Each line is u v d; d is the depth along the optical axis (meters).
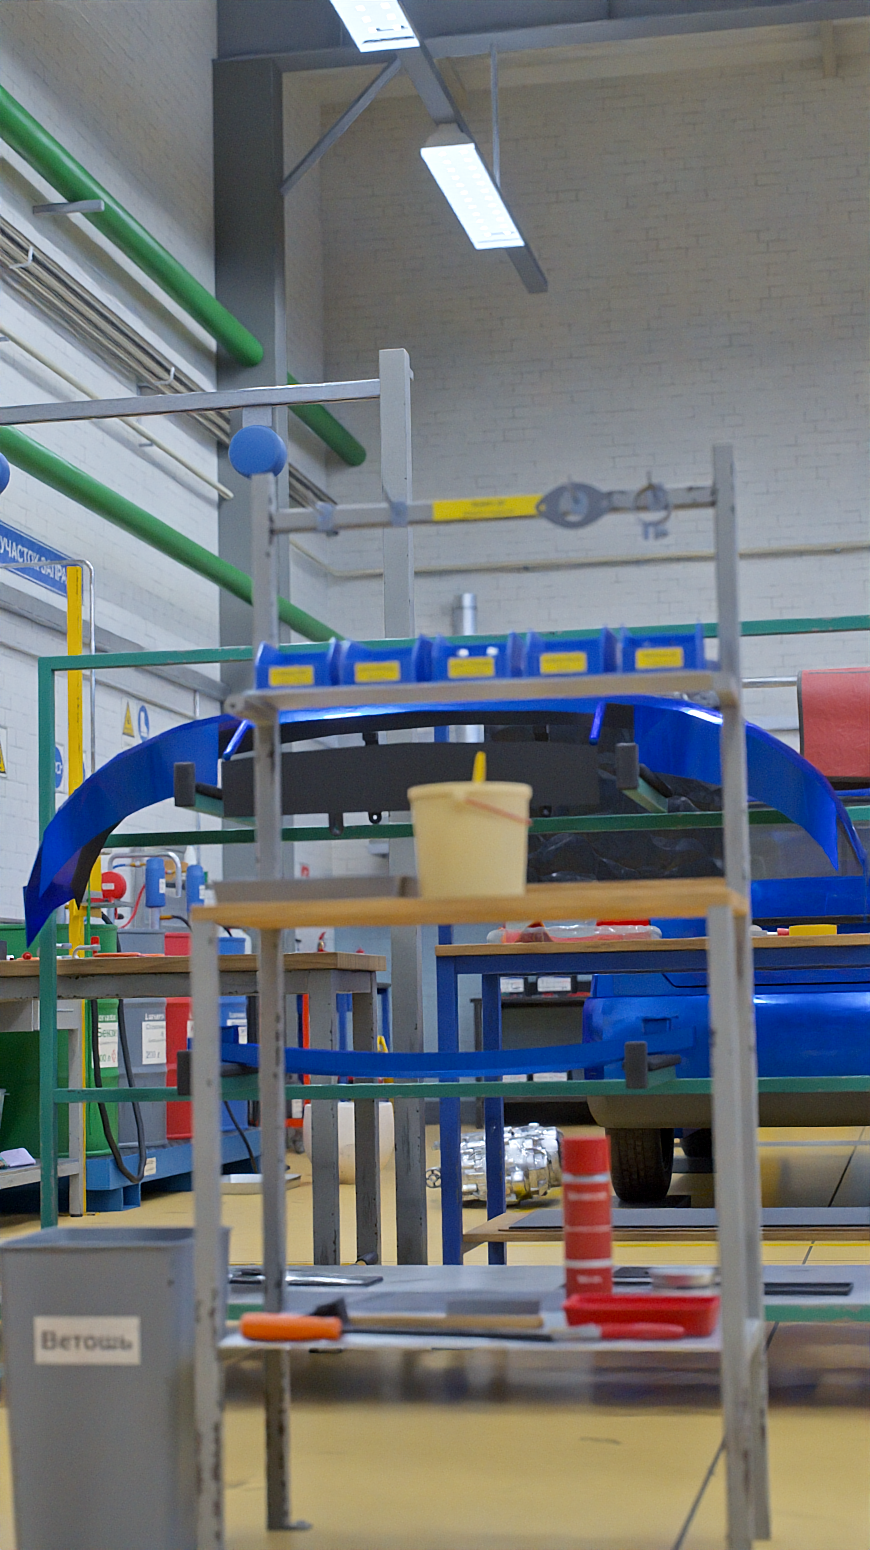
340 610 16.139
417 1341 3.106
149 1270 3.221
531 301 16.085
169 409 5.811
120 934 9.877
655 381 15.875
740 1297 3.001
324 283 16.373
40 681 5.300
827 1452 3.924
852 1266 4.821
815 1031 7.637
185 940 10.540
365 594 16.116
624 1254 7.157
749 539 15.659
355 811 4.608
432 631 16.005
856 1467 3.792
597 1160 3.314
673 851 5.339
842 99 15.812
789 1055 7.649
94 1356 3.229
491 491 16.017
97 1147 9.272
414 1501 3.601
